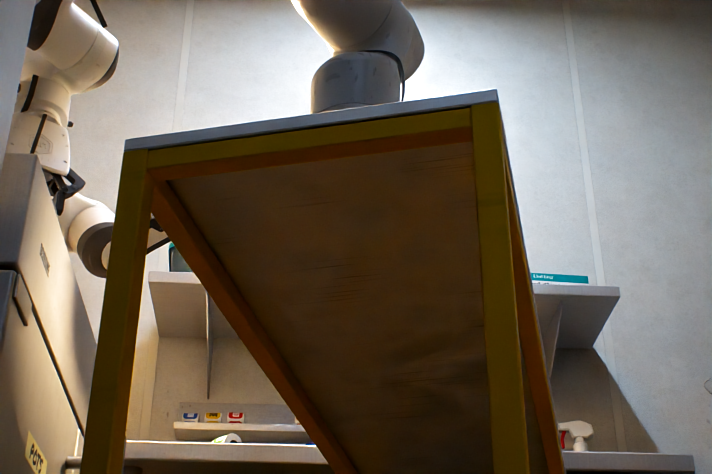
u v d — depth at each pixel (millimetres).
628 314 3015
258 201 1189
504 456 865
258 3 3502
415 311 1407
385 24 1408
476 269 1315
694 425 2859
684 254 3127
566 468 2141
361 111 1070
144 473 2153
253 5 3496
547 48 3489
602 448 2809
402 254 1285
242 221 1223
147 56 3361
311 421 1656
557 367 2918
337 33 1396
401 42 1415
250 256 1288
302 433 2704
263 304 1390
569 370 2916
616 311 3017
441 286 1351
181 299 2703
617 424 2844
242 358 2868
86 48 1723
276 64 3379
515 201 1190
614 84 3432
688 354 2964
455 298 1377
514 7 3569
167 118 3246
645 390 2901
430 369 1558
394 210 1204
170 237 1204
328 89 1317
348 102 1295
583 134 3320
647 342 2975
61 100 1742
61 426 1484
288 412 2794
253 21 3462
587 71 3451
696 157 3308
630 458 2160
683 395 2901
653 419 2860
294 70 3372
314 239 1256
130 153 1106
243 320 1373
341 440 1792
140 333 2885
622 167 3269
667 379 2922
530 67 3444
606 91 3415
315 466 2120
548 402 1595
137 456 2093
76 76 1755
